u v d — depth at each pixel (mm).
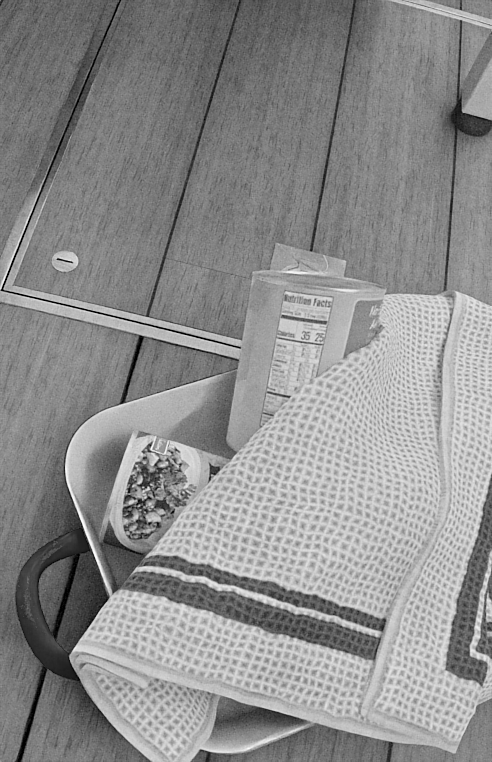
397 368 401
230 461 362
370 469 349
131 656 336
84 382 483
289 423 348
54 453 467
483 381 399
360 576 346
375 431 368
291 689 349
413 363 414
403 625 358
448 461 371
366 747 414
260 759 411
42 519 452
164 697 357
